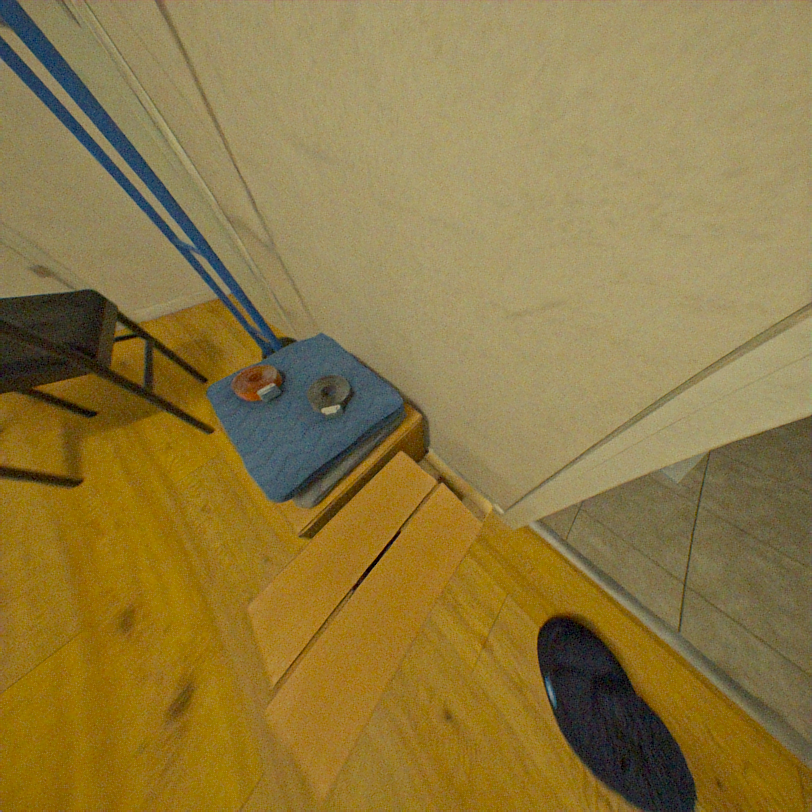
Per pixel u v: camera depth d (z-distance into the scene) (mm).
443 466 862
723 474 989
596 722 533
